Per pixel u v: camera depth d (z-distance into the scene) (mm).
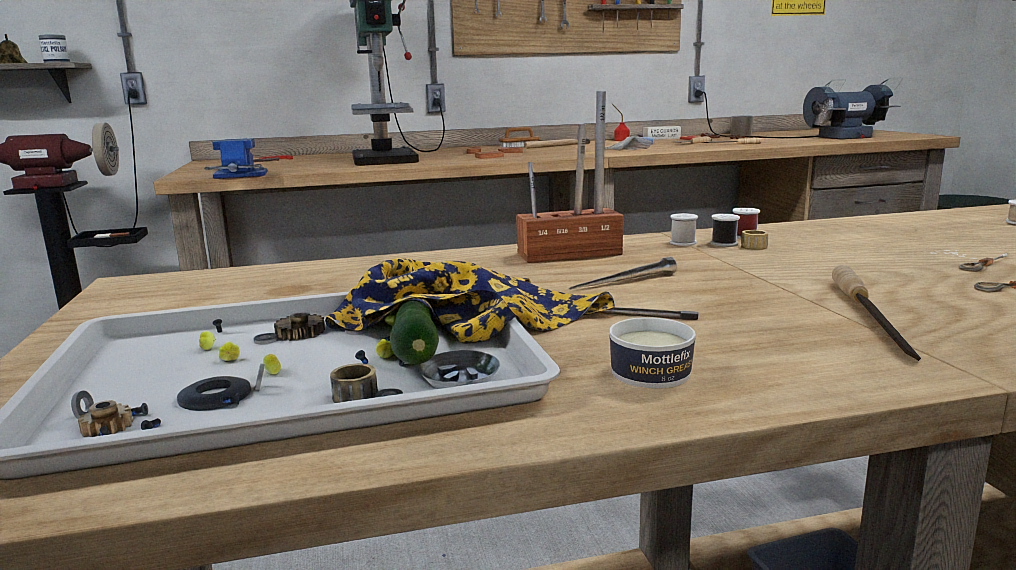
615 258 1191
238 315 899
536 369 706
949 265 1091
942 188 3919
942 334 812
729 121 3494
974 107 3742
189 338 860
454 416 649
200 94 2940
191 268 2475
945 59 3712
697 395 677
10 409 621
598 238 1196
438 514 559
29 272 2966
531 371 720
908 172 3070
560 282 1061
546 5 3150
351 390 661
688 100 3432
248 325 899
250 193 2998
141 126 2920
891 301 931
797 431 620
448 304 895
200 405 666
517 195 3367
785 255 1178
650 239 1320
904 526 758
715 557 1480
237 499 529
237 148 2308
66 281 2743
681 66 3389
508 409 660
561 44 3210
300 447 602
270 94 3002
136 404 684
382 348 771
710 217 3634
